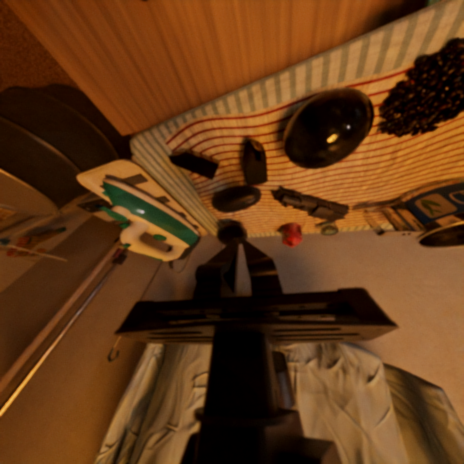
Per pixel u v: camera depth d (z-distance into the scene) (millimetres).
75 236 1299
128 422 324
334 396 237
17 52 664
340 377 244
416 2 174
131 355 478
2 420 469
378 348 325
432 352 299
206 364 321
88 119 732
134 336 94
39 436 410
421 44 123
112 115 320
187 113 189
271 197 299
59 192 658
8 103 559
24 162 542
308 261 503
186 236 503
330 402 236
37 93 639
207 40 216
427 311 339
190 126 197
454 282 357
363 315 72
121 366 465
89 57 245
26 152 547
